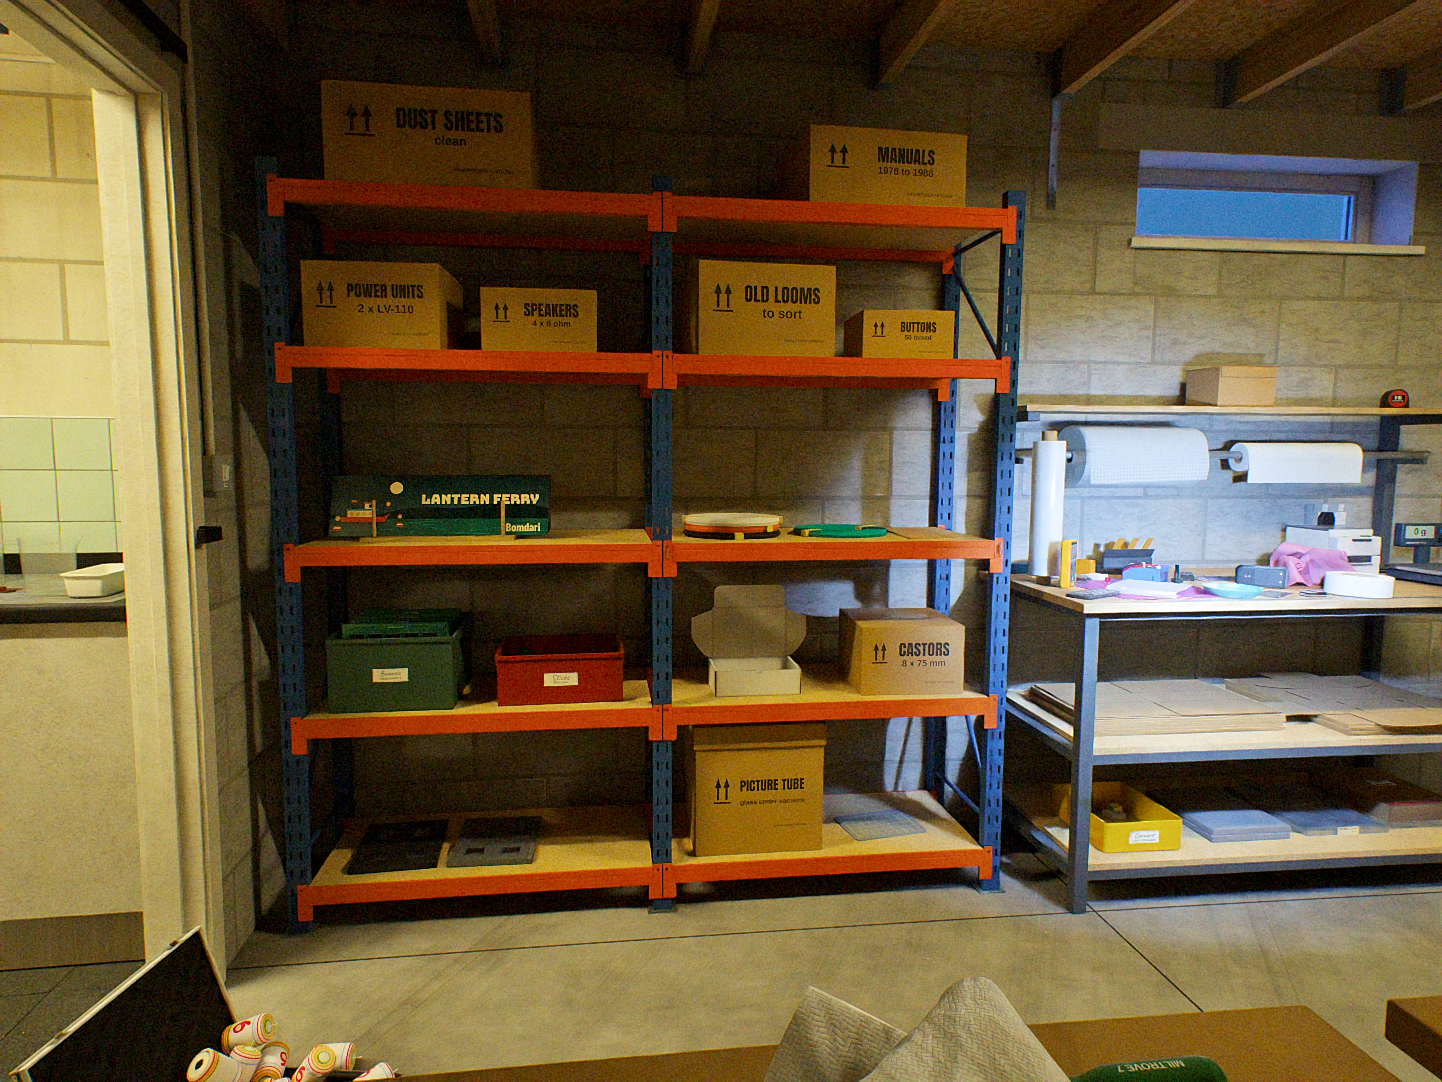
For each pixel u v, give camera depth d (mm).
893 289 2842
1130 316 2951
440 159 2207
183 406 1952
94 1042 1486
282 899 2522
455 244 2614
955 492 2935
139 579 1970
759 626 2664
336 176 2181
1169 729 2548
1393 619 3188
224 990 1757
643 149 2701
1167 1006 2060
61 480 2578
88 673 2099
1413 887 2638
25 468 2563
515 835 2604
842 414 2859
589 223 2483
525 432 2738
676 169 2719
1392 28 2688
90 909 2152
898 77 2777
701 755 2475
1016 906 2499
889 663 2524
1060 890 2592
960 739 3023
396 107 2182
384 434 2686
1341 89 2968
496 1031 1955
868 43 2755
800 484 2866
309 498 2678
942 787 2986
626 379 2715
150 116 1883
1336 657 3175
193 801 2032
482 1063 1855
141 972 1600
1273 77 2701
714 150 2724
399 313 2255
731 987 2115
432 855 2476
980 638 2997
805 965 2206
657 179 2266
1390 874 2717
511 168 2230
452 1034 1945
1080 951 2279
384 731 2312
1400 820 2763
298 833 2314
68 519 2590
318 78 2566
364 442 2680
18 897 2129
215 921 2084
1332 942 2338
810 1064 455
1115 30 2495
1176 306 2969
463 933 2346
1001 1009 453
